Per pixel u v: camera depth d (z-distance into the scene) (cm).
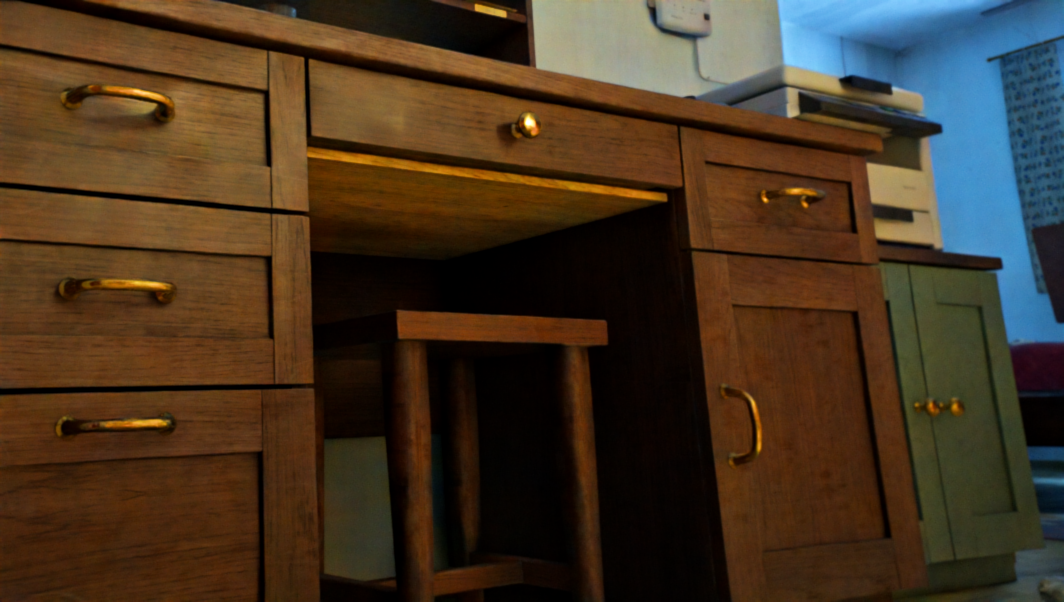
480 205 133.2
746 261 137.0
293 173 101.1
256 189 98.5
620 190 130.8
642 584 135.4
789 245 142.5
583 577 123.9
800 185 147.6
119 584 85.8
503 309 163.3
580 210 138.8
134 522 87.3
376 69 109.7
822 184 150.4
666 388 133.5
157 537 88.1
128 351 88.7
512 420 159.8
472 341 115.8
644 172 129.3
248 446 93.3
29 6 89.5
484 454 165.4
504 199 130.0
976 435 188.6
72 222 88.1
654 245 136.7
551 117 122.1
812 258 144.9
